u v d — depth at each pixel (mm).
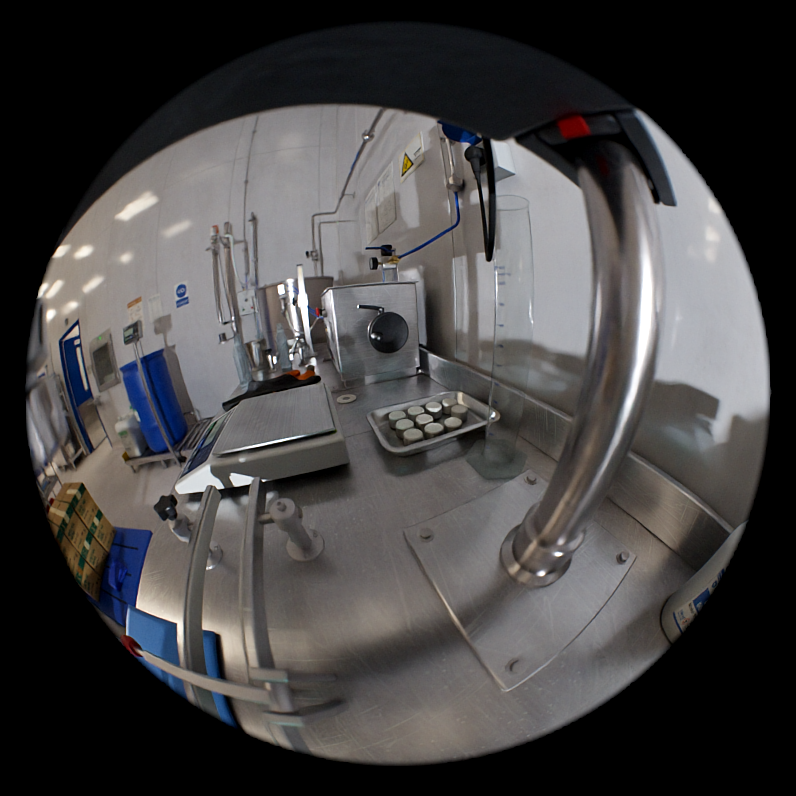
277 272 2005
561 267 283
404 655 105
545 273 319
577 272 258
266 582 166
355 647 112
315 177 1694
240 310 1890
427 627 131
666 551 88
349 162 1220
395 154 620
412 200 640
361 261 1420
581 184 62
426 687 71
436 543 212
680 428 135
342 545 225
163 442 1399
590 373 100
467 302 553
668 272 112
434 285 678
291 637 112
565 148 57
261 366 974
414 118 411
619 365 79
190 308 1718
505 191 314
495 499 257
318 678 60
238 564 178
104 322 1060
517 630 103
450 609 140
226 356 2085
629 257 56
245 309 1909
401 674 86
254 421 359
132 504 871
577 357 305
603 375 89
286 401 431
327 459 329
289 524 185
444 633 123
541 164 209
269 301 1469
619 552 128
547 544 134
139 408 1180
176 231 1268
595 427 98
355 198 1262
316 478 333
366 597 165
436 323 725
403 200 695
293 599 153
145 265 1207
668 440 155
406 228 740
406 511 271
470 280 517
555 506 130
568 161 63
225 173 1221
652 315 58
